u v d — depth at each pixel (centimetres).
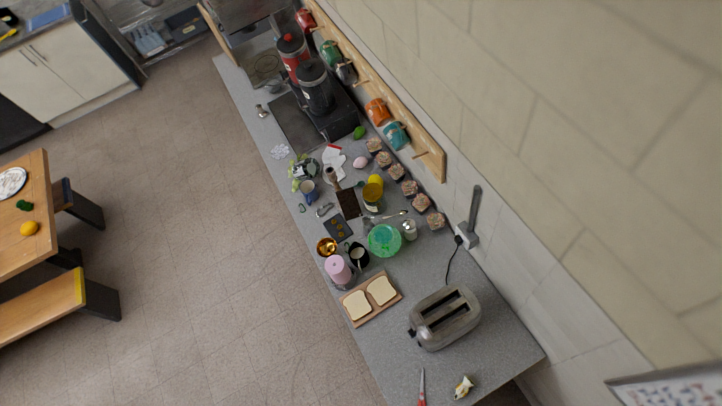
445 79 107.9
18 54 335.7
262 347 259.9
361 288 171.9
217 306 279.3
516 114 85.7
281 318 267.2
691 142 52.3
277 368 251.8
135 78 409.6
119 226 328.9
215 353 263.3
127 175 355.4
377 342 161.4
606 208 74.8
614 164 67.0
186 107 385.9
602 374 114.2
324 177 205.5
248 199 319.8
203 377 257.1
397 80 144.7
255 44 269.1
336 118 204.4
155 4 371.9
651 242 68.6
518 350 151.2
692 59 47.1
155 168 353.7
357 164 200.2
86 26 350.8
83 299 250.9
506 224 121.1
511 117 88.1
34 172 268.0
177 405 251.4
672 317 73.9
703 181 53.6
